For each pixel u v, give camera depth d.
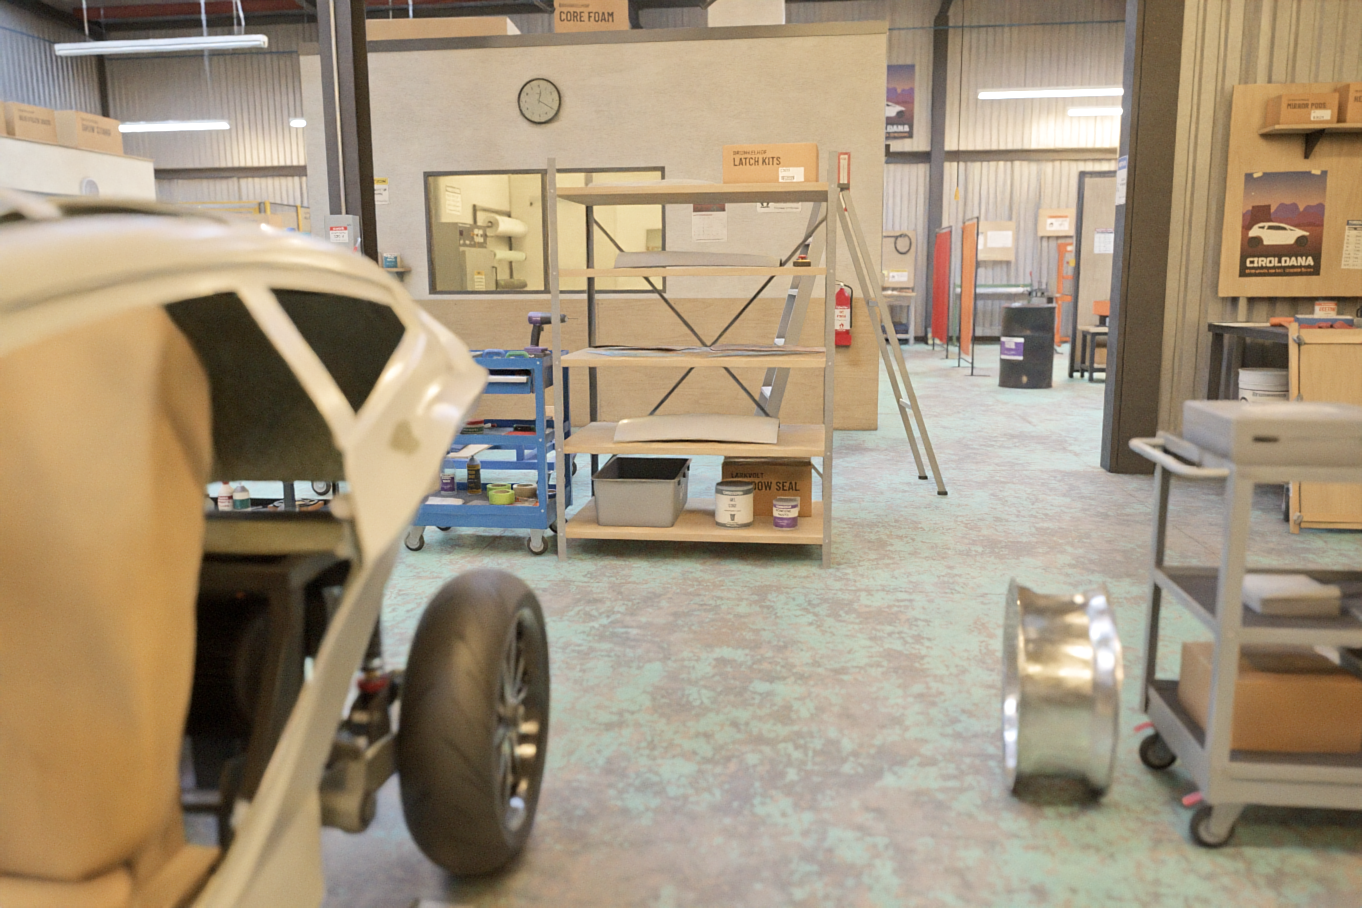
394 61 8.391
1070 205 17.652
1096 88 14.486
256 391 2.421
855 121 8.015
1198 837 2.284
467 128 8.406
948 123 17.683
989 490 6.063
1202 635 3.629
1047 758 2.392
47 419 1.506
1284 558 4.586
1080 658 2.357
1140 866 2.225
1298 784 2.199
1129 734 2.860
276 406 2.434
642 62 8.145
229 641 1.721
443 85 8.373
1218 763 2.205
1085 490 6.042
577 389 8.645
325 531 1.943
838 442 7.817
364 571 1.500
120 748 1.411
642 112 8.209
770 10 8.246
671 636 3.667
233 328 2.280
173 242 1.259
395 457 1.702
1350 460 2.185
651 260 4.547
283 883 1.576
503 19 8.614
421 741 1.938
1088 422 8.744
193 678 1.723
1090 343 11.724
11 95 17.191
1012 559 4.609
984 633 3.670
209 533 1.934
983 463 6.916
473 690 1.967
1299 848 2.286
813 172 4.425
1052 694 2.347
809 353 4.680
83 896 1.381
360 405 2.418
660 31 8.077
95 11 18.419
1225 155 6.227
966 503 5.729
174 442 1.520
